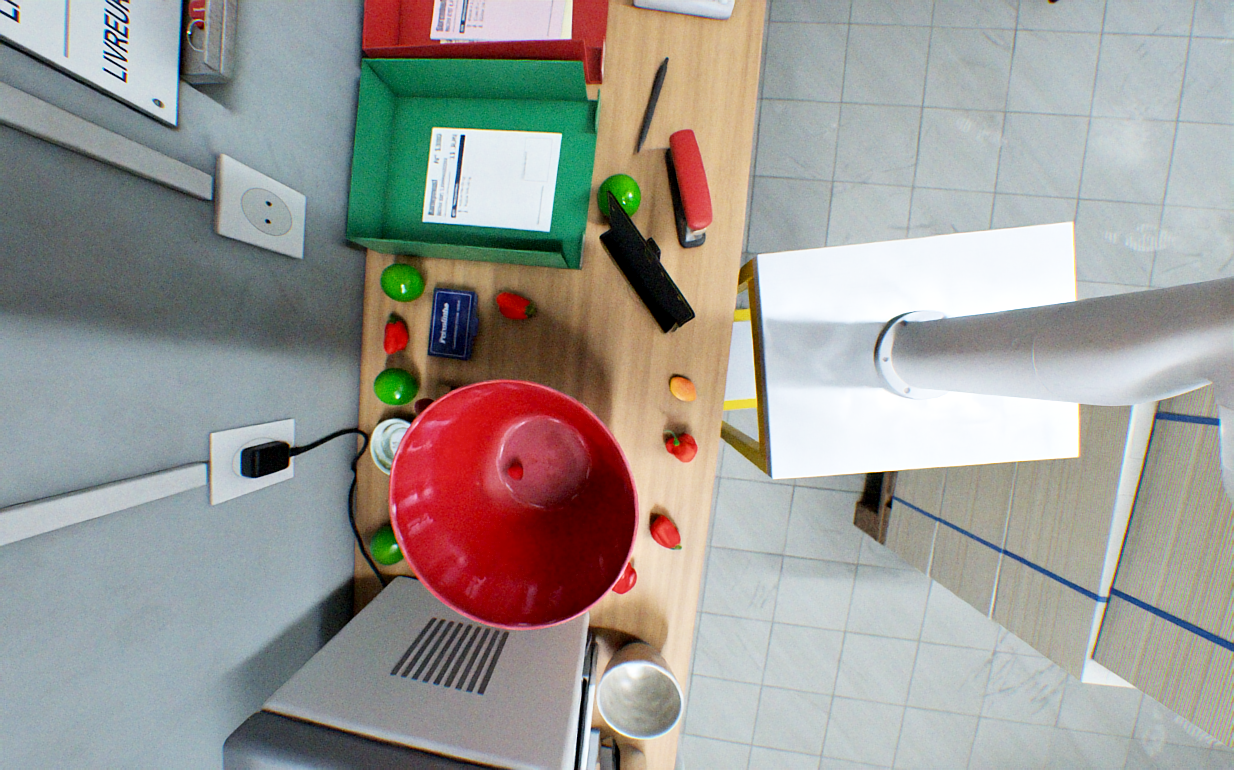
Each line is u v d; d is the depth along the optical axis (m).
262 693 0.376
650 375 0.440
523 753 0.280
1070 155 1.012
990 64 1.020
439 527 0.373
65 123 0.201
